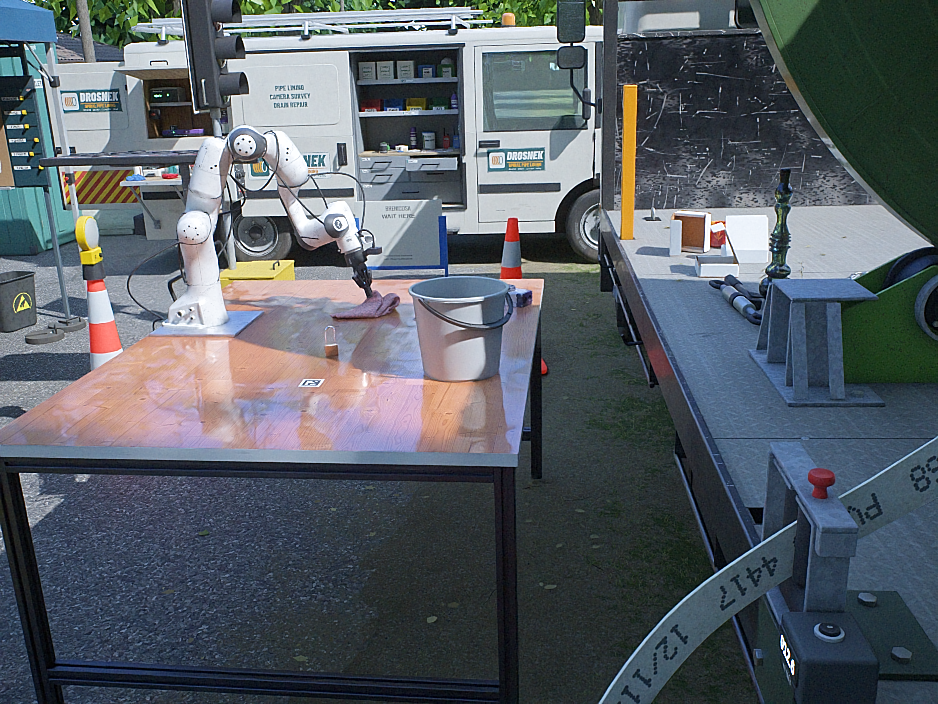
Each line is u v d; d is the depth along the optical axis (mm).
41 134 6324
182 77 7734
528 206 7858
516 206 7867
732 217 3290
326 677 2308
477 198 7879
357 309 3237
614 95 4399
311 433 2167
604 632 2816
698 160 4472
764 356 2220
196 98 5633
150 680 2354
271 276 5813
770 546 1107
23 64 6204
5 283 6328
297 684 2290
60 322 6564
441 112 7924
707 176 4492
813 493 1048
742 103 4375
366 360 2702
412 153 7920
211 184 2960
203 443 2130
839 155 1929
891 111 1872
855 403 1907
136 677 2343
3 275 6599
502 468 2052
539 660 2694
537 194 7821
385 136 8338
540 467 3857
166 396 2454
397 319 3137
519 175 7783
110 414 2336
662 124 4434
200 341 2955
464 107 7661
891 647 1115
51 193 9568
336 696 2288
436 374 2495
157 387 2528
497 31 7524
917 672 1068
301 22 8175
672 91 4383
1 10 5575
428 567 3216
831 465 1639
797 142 4410
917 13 1812
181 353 2833
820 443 1734
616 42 4325
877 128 1884
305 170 3034
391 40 7589
